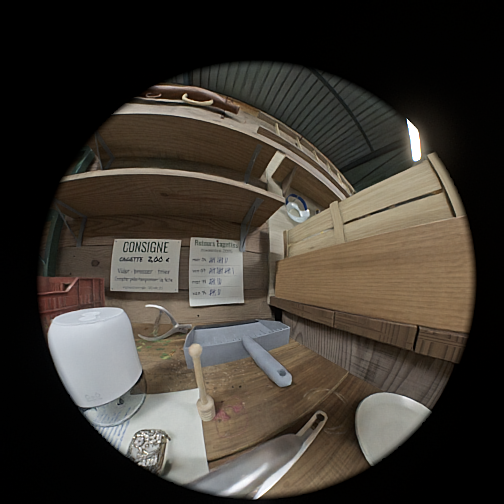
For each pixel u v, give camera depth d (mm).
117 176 110
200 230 392
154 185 181
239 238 462
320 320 236
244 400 101
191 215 359
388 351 105
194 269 380
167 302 338
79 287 99
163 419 53
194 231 382
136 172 128
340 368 139
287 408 87
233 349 185
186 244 370
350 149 1788
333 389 105
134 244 275
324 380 122
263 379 140
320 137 1786
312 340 274
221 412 80
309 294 290
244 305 469
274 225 504
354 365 155
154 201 238
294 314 357
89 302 127
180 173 177
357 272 171
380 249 128
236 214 383
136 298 285
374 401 56
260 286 501
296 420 72
